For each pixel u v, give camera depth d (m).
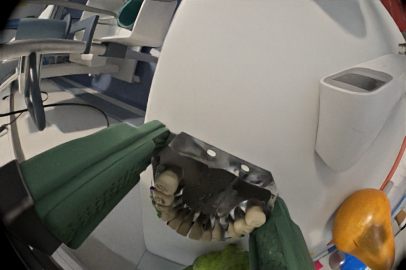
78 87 0.853
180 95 0.073
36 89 0.068
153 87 0.074
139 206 0.321
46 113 0.386
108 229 0.209
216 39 0.060
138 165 0.052
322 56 0.051
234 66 0.064
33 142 0.213
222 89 0.069
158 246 0.166
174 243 0.145
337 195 0.079
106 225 0.215
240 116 0.072
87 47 0.179
